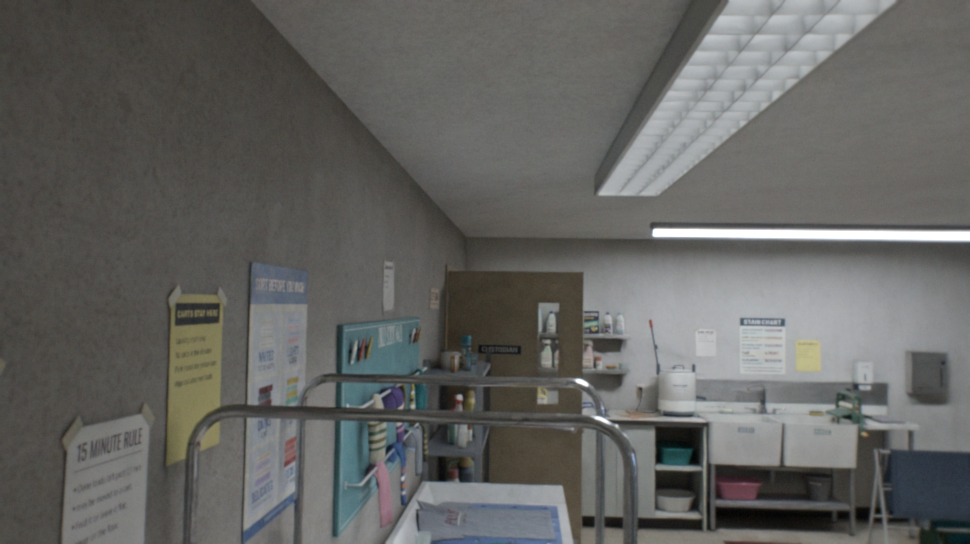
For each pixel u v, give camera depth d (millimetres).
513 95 2324
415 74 2127
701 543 6101
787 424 6408
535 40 1838
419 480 4285
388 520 2722
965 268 6957
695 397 6727
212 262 1443
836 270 7025
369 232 2855
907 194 4161
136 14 1154
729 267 7084
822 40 1599
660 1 1591
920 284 6975
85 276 1030
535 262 7193
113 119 1094
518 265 7201
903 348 6958
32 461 925
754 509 6967
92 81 1041
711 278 7089
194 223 1363
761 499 6566
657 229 5713
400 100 2402
